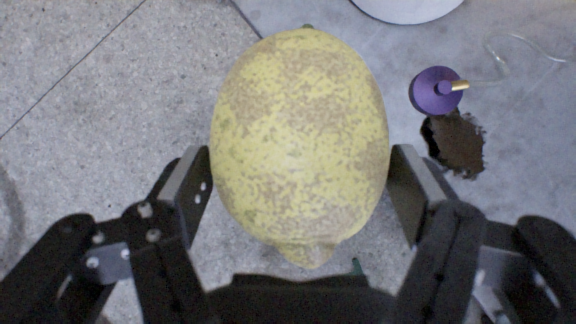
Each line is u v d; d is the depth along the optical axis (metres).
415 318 0.057
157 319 0.058
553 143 0.344
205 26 1.289
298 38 0.121
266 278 0.074
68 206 1.370
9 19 1.370
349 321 0.063
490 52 0.347
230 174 0.114
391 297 0.068
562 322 0.067
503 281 0.086
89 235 0.087
